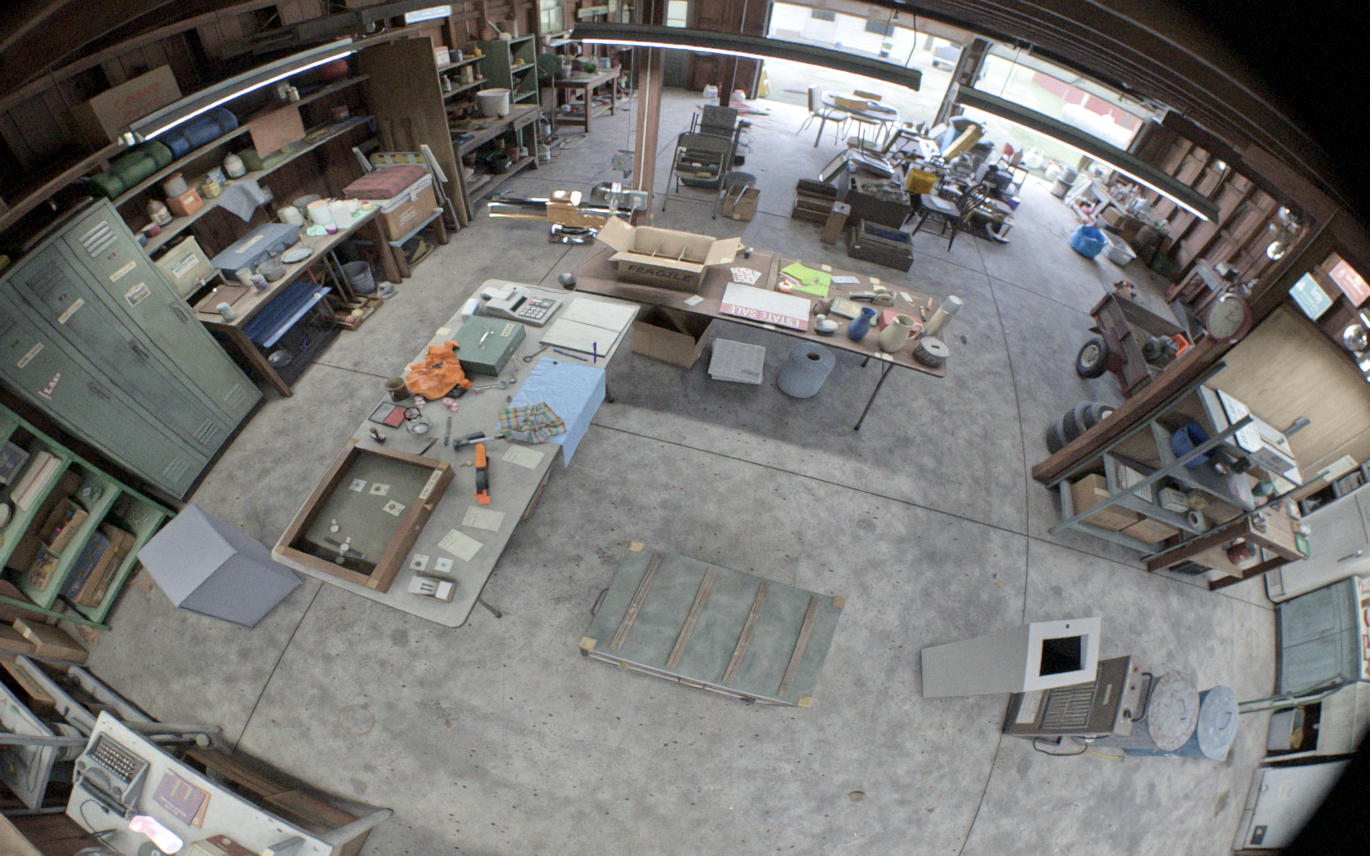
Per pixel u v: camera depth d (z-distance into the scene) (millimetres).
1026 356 3310
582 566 2469
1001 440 2875
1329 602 1462
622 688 2160
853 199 3877
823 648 1767
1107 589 2307
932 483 2707
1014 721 1889
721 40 1280
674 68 6347
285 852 1052
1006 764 1838
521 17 3723
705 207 4210
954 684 1864
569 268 3661
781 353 3209
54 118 1137
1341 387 950
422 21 2742
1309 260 710
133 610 2254
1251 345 1196
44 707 1417
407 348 3227
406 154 3347
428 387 2050
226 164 2137
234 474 2727
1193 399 1624
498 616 2302
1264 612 2054
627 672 2199
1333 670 1174
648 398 2999
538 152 4920
